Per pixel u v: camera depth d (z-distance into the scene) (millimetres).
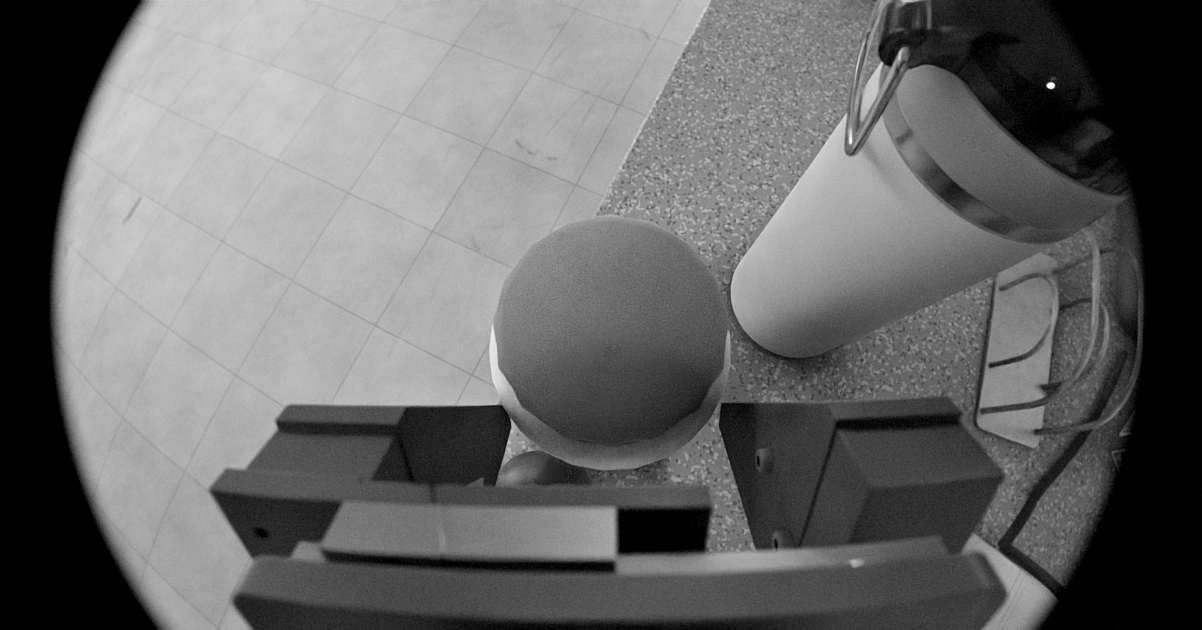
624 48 1503
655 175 350
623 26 1530
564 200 1355
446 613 52
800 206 192
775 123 361
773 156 353
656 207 342
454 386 1214
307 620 54
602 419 131
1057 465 280
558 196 1359
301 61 1527
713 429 299
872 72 375
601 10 1551
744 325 292
